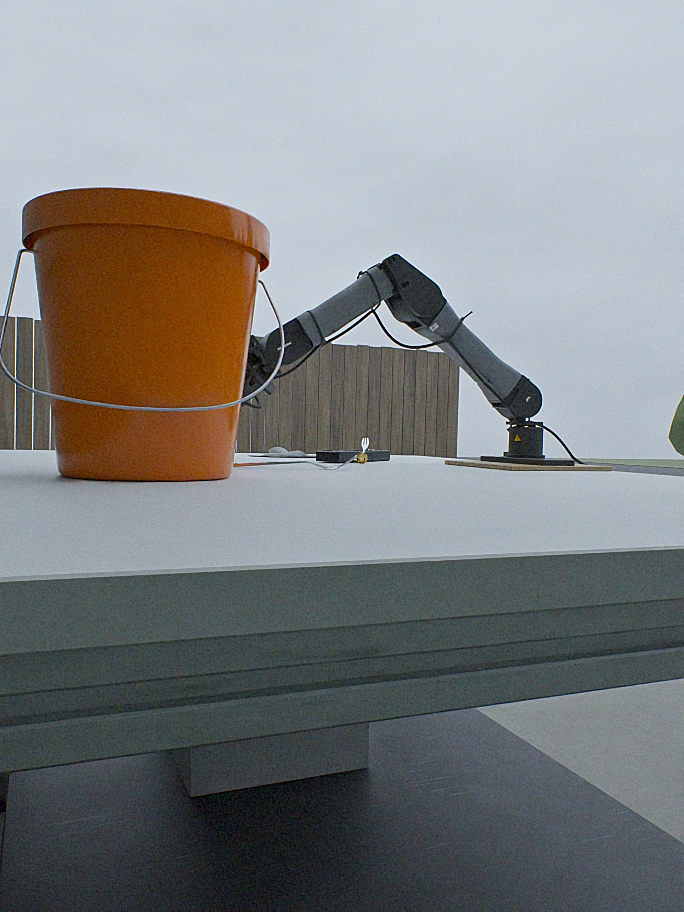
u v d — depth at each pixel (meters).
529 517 0.490
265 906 0.899
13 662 0.265
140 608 0.271
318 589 0.298
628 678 0.378
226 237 0.713
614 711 2.208
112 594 0.267
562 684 0.362
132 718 0.282
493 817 1.123
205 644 0.292
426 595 0.318
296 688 0.314
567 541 0.379
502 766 1.299
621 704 2.268
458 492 0.695
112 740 0.279
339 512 0.491
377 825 1.092
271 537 0.366
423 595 0.317
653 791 1.709
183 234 0.695
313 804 1.148
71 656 0.272
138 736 0.283
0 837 1.448
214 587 0.282
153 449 0.717
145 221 0.673
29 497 0.538
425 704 0.332
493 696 0.346
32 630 0.257
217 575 0.282
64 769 1.244
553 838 1.069
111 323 0.694
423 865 0.993
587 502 0.620
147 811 1.114
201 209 0.693
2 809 1.542
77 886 0.928
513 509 0.543
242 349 0.781
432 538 0.377
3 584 0.253
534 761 1.322
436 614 0.320
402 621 0.314
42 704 0.279
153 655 0.284
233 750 1.183
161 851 1.010
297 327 1.158
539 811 1.145
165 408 0.711
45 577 0.259
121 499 0.541
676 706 2.263
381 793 1.189
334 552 0.325
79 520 0.413
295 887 0.938
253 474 0.900
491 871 0.983
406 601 0.314
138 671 0.282
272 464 1.064
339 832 1.070
